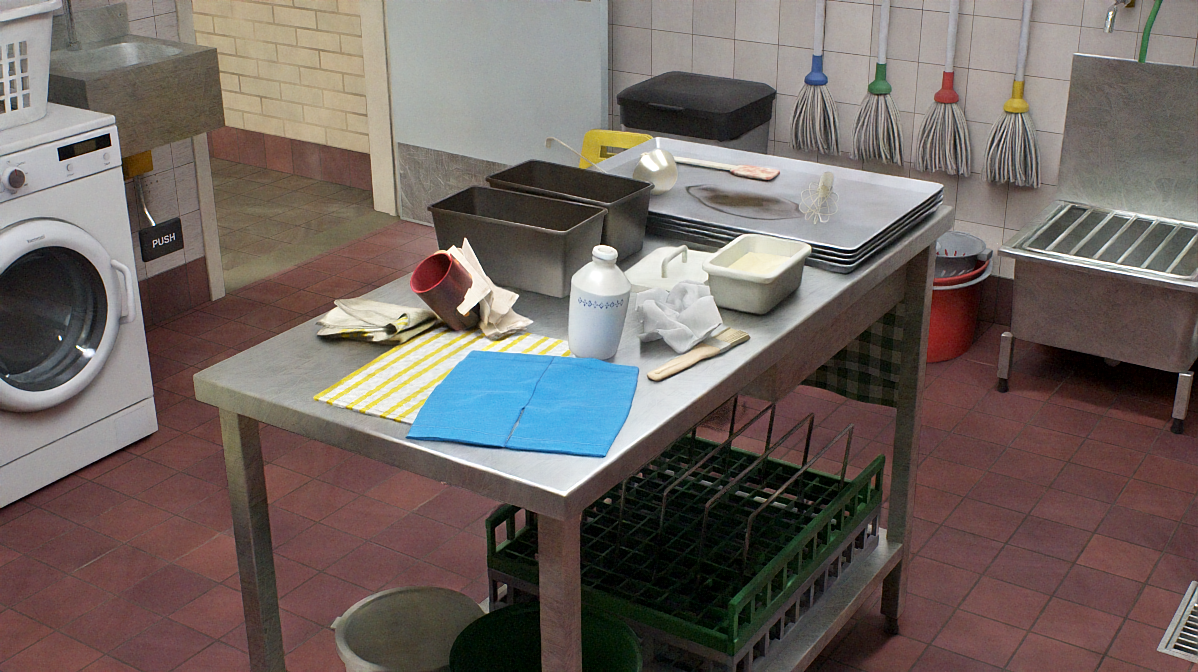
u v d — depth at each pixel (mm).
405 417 1877
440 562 3249
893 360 2874
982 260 4198
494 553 2625
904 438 2803
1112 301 3752
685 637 2426
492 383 1956
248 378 1999
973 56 4218
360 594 3135
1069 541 3308
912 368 2742
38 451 3507
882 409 3929
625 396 1926
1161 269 4067
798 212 2532
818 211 2403
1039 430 3810
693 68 4740
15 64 3331
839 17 4404
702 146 2858
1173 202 4035
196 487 3568
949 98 4198
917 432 2808
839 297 2274
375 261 4998
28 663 2918
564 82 4738
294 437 3806
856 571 2797
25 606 3103
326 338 2122
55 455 3552
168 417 3919
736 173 2722
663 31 4754
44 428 3505
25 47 3507
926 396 4000
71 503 3501
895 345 2859
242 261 5009
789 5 4480
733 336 2095
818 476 2887
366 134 5629
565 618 1804
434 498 3509
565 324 2163
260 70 5828
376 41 5214
